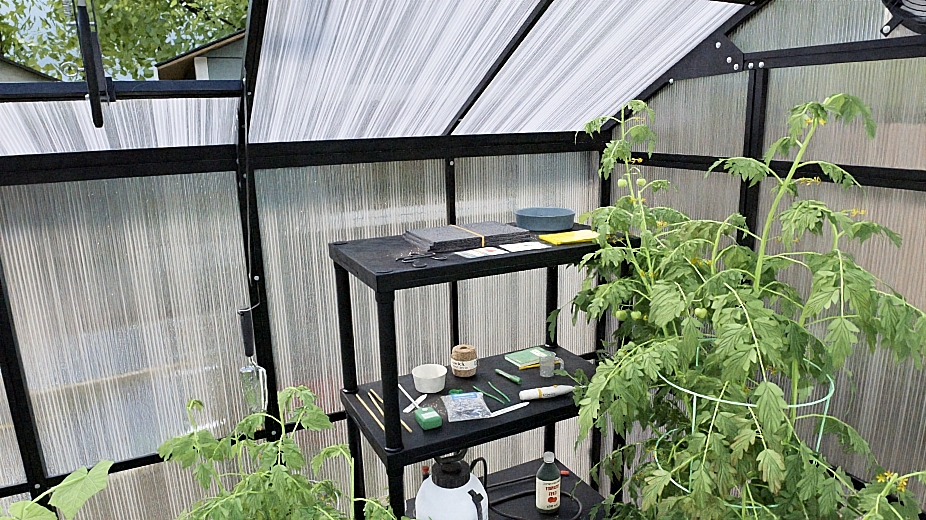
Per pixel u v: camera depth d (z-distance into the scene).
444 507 1.598
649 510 1.298
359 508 1.848
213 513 1.187
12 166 1.343
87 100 1.233
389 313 1.359
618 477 1.572
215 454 1.484
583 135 2.051
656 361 1.214
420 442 1.478
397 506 1.475
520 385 1.783
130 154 1.450
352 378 1.748
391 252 1.538
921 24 1.145
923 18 1.210
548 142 1.997
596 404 1.243
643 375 1.215
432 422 1.535
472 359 1.838
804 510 1.149
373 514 1.097
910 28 1.216
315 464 1.201
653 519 1.515
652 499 1.153
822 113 1.008
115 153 1.435
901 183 1.265
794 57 1.447
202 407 1.606
